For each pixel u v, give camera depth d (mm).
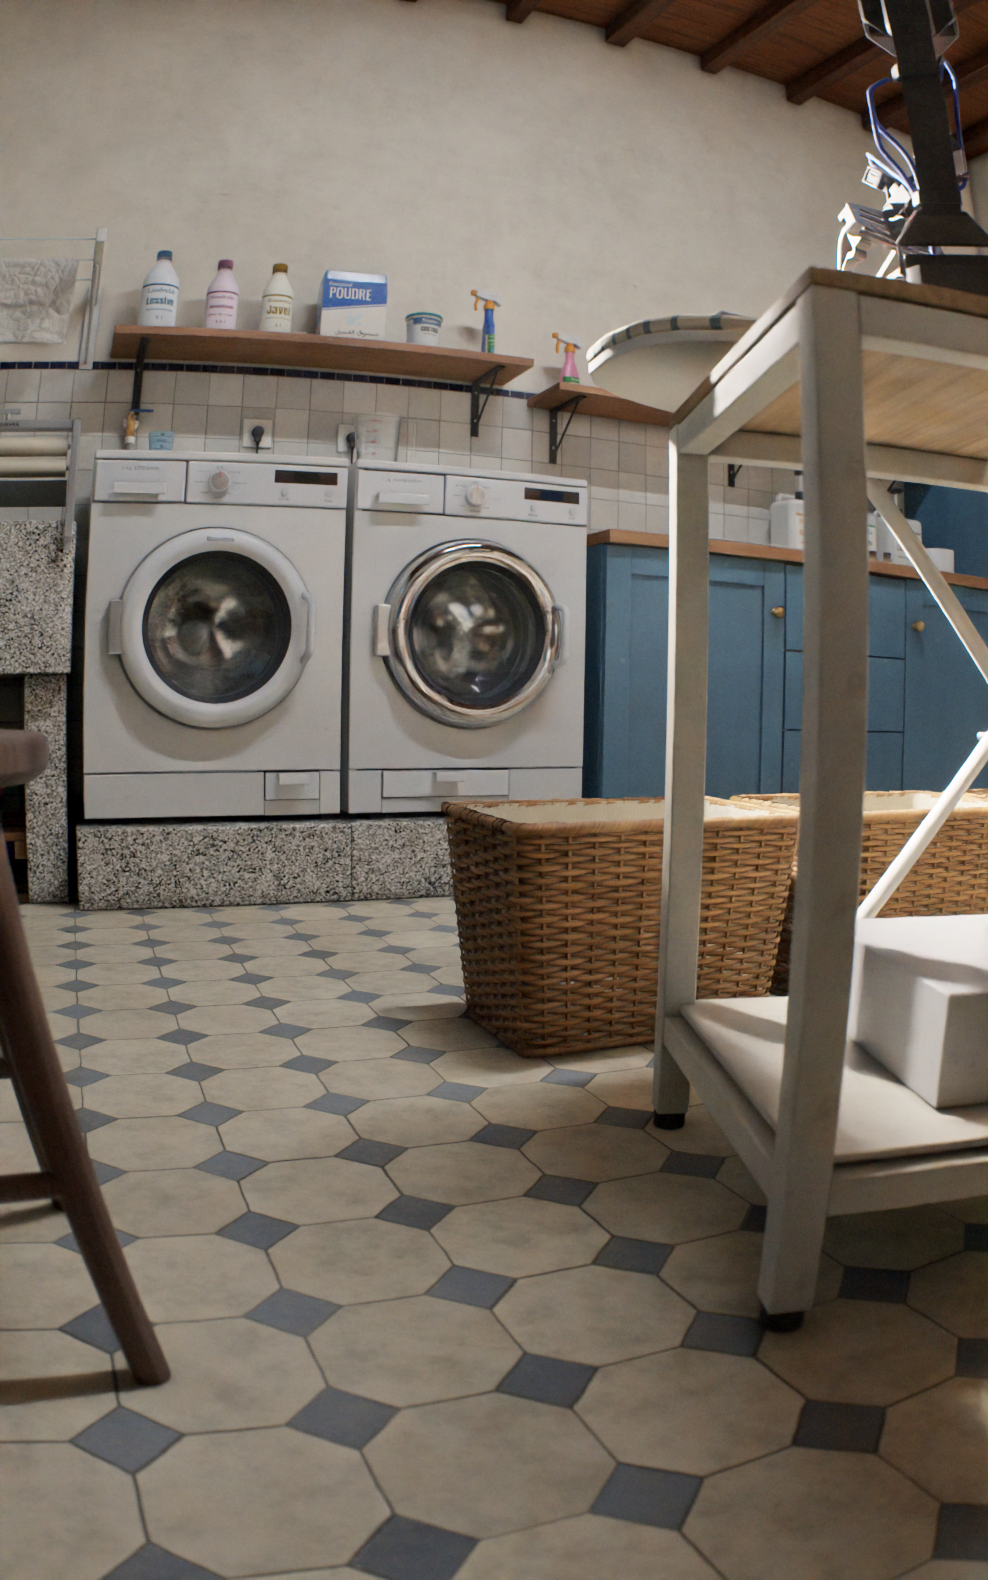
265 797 2478
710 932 1523
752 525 3626
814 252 3660
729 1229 937
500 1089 1316
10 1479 507
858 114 3715
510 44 3117
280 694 2431
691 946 1168
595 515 3393
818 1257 744
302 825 2454
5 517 2696
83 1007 1561
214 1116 1178
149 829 2316
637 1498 556
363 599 2530
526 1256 890
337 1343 734
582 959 1442
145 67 2659
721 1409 652
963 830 1685
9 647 2191
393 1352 726
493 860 1455
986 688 3319
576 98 3233
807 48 3246
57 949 1910
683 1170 1075
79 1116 1136
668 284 3430
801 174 3617
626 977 1476
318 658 2501
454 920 2332
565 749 2765
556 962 1426
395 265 3062
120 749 2338
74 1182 639
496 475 2628
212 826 2380
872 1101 862
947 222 887
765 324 792
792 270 3625
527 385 3267
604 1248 905
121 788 2347
